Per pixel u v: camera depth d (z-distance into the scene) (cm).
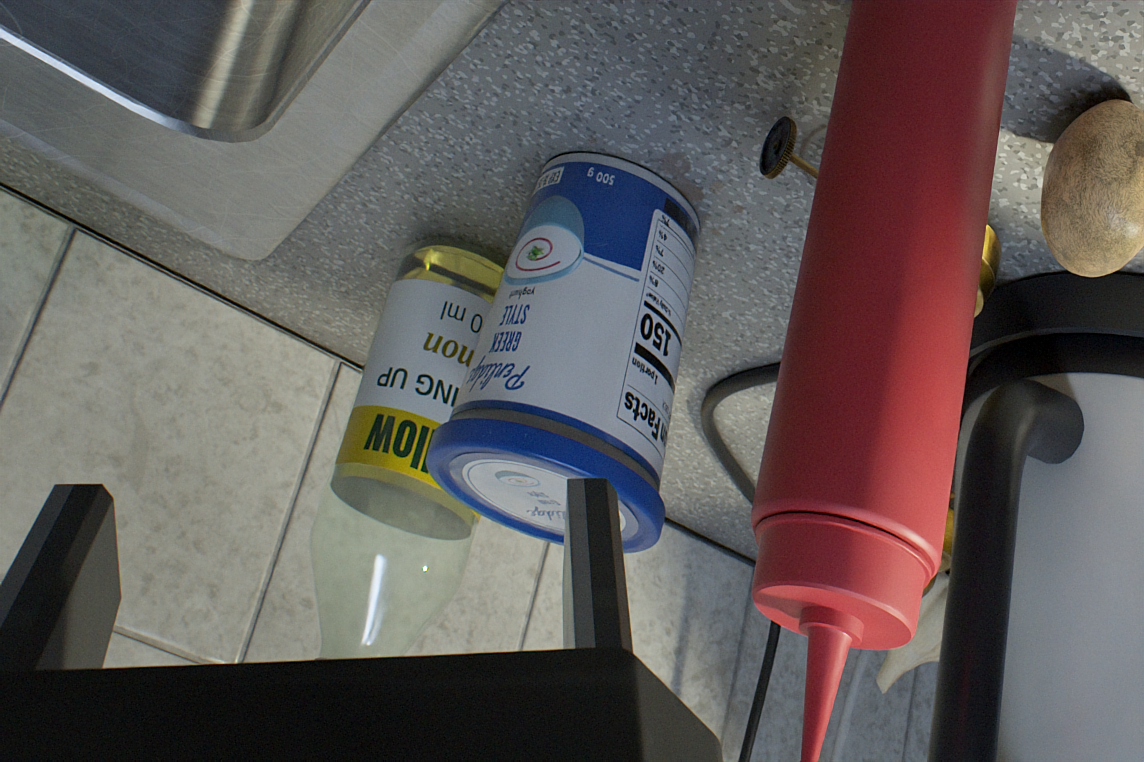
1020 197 54.9
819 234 39.9
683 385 75.7
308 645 77.5
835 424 36.7
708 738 20.2
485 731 17.9
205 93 64.1
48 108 64.3
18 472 70.2
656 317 56.8
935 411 37.9
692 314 68.7
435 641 82.1
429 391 63.6
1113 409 56.5
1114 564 54.4
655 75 53.1
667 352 57.2
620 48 52.2
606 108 55.6
